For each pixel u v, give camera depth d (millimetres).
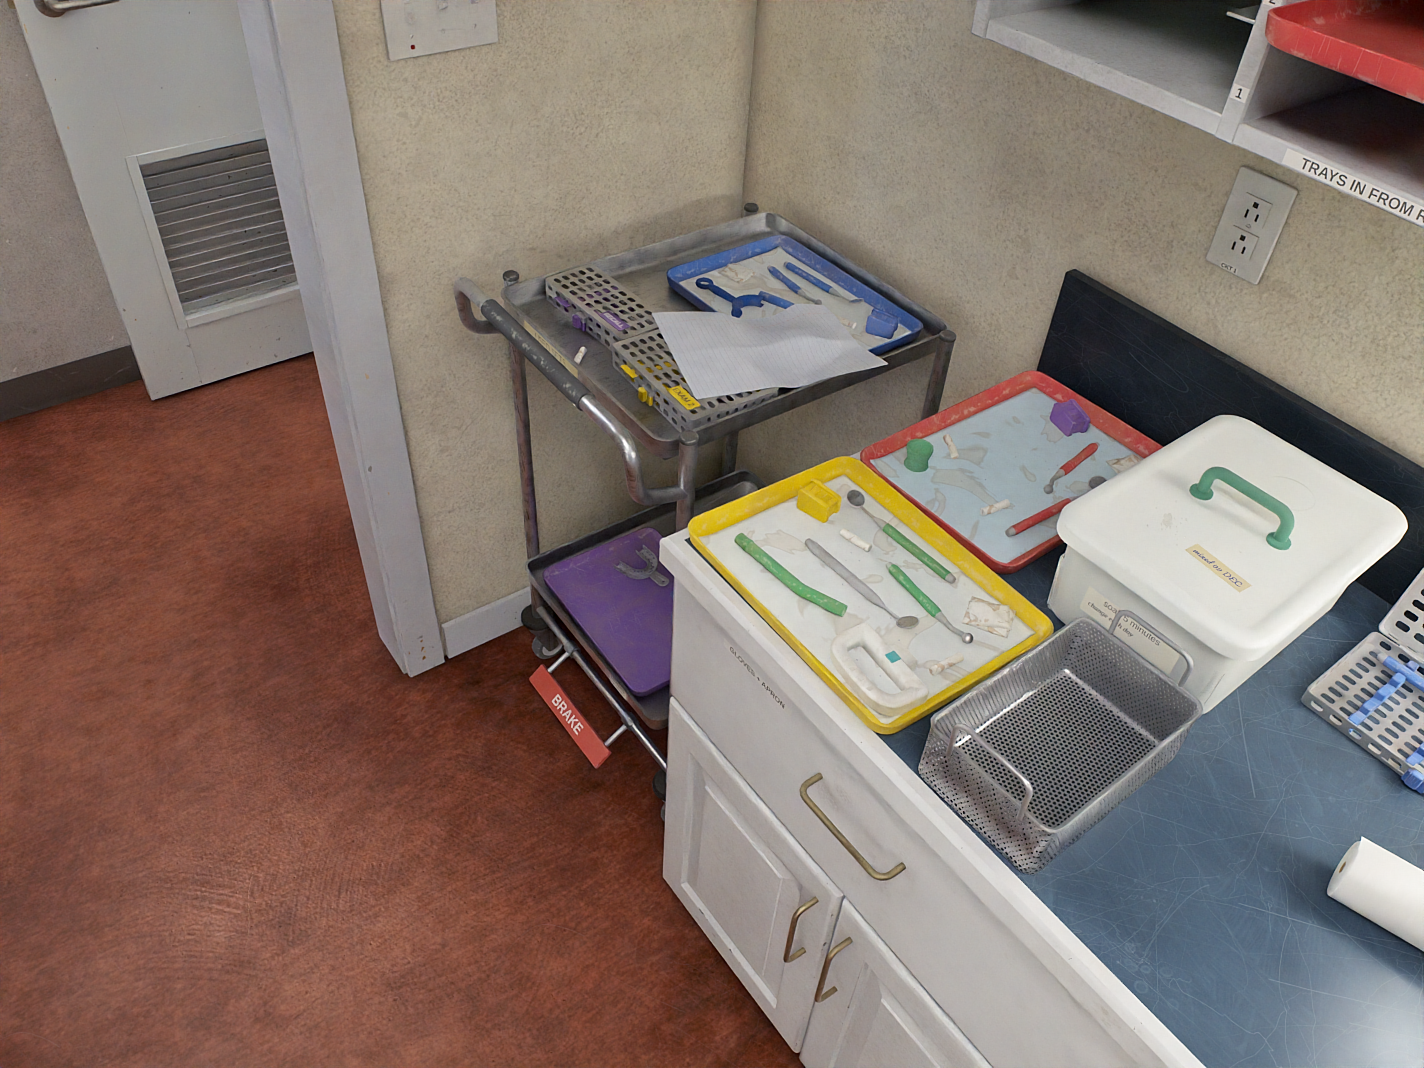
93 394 2755
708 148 1813
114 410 2710
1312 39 726
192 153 2434
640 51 1626
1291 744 1028
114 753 1959
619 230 1805
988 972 998
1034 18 1011
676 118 1738
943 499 1264
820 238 1787
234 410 2732
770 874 1341
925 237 1588
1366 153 812
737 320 1576
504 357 1819
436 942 1729
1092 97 1272
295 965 1687
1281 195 1124
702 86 1731
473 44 1459
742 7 1686
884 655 1058
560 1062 1601
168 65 2299
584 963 1717
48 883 1762
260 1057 1580
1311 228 1116
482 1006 1657
